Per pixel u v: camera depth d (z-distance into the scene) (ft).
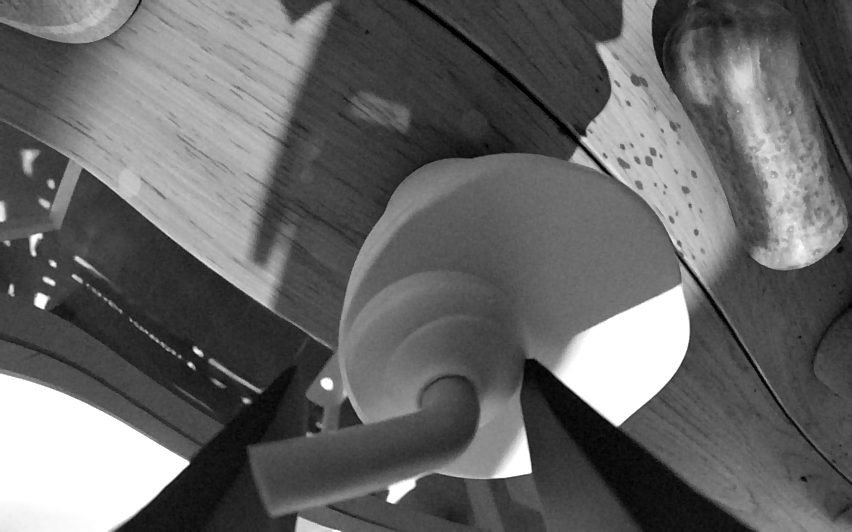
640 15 0.462
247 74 0.428
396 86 0.465
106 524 0.581
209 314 2.144
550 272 0.239
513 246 0.230
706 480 0.916
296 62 0.434
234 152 0.460
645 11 0.460
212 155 0.455
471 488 1.152
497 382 0.214
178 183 0.458
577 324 0.255
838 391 0.764
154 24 0.376
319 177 0.490
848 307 0.765
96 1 0.333
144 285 2.012
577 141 0.539
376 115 0.474
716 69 0.374
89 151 0.414
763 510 1.099
